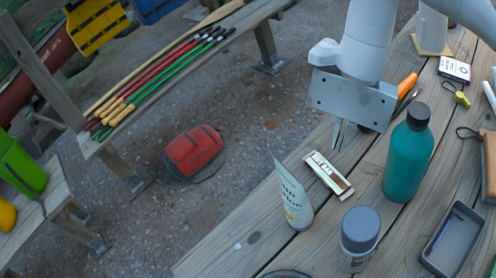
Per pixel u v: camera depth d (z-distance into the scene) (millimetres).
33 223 1170
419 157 340
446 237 368
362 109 400
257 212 531
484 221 328
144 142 2003
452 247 352
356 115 411
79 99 2860
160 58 1661
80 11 1184
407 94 590
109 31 1331
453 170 437
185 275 487
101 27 1294
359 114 407
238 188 1522
